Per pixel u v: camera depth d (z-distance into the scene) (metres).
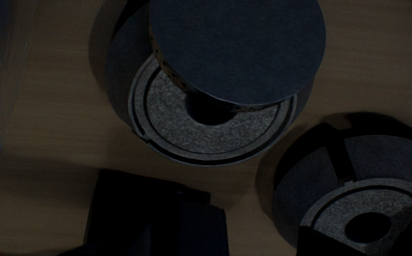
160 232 0.334
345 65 0.323
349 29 0.310
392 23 0.310
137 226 0.124
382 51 0.319
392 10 0.305
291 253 0.409
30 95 0.325
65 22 0.301
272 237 0.399
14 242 0.390
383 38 0.314
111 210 0.336
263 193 0.375
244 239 0.398
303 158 0.338
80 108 0.331
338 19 0.307
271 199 0.378
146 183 0.358
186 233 0.343
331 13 0.305
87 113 0.333
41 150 0.347
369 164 0.325
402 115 0.344
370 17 0.307
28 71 0.316
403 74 0.328
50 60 0.313
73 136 0.342
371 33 0.312
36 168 0.355
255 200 0.378
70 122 0.336
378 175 0.323
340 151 0.358
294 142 0.352
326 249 0.114
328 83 0.329
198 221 0.352
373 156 0.327
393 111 0.342
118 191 0.347
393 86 0.332
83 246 0.110
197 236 0.343
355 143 0.329
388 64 0.324
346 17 0.306
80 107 0.331
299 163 0.339
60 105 0.329
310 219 0.341
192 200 0.376
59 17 0.299
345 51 0.318
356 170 0.325
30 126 0.337
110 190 0.346
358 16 0.306
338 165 0.364
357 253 0.112
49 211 0.375
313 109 0.339
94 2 0.295
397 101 0.339
